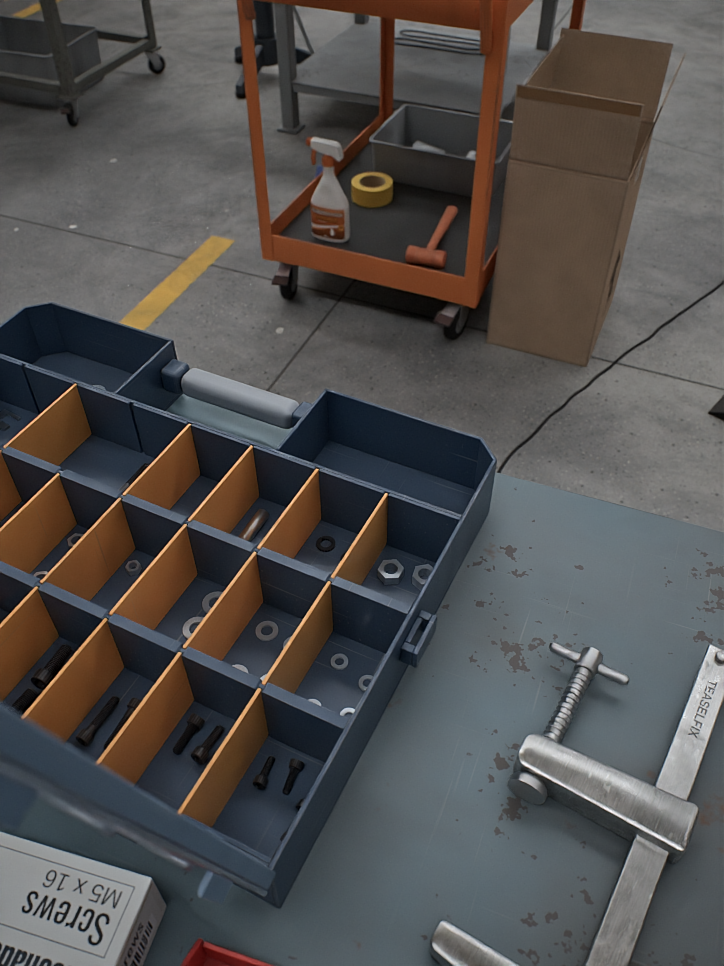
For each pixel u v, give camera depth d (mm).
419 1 1681
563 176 1848
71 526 656
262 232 2229
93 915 425
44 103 3324
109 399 686
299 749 529
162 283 2437
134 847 493
